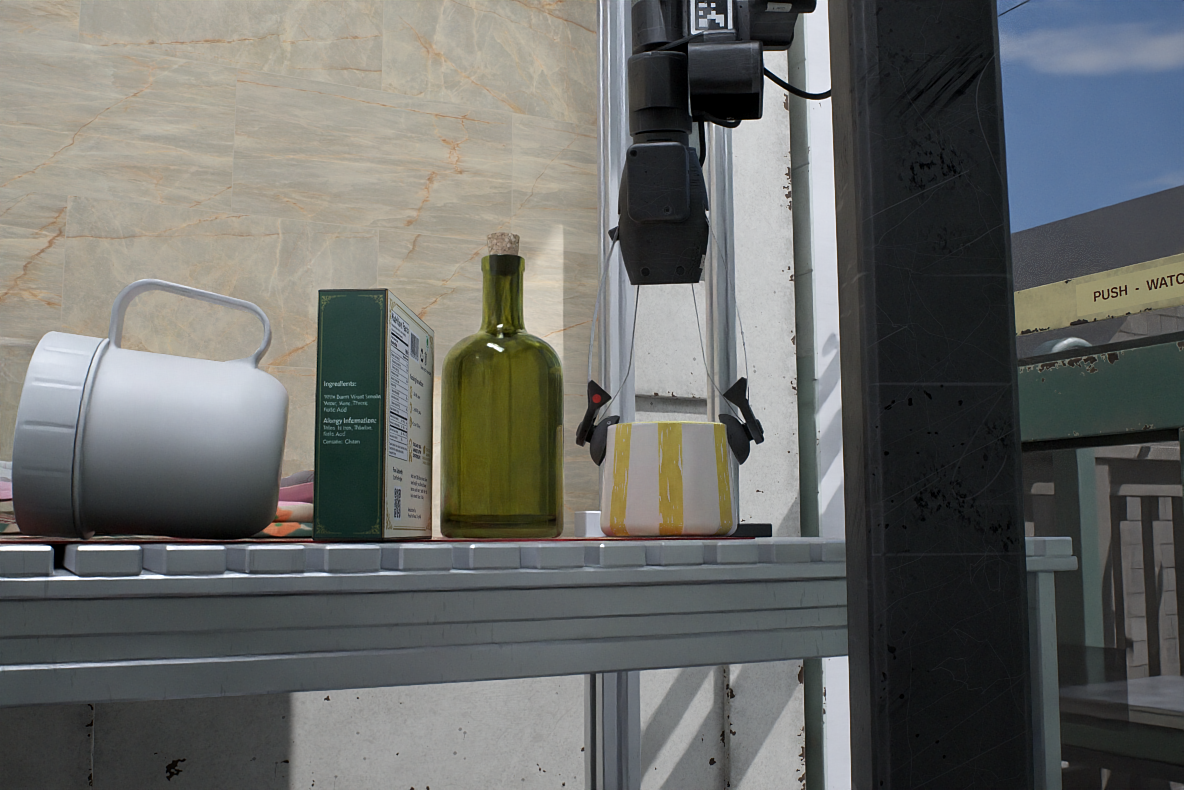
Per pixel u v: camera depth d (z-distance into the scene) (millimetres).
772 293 1608
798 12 809
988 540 271
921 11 286
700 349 1549
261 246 1109
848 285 297
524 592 559
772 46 879
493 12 1249
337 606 518
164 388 562
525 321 1226
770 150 1634
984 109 283
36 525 555
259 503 574
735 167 1605
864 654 279
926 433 274
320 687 511
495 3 1251
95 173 1046
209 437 558
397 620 530
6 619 457
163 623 484
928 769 265
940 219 280
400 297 1167
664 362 1523
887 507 273
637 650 584
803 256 1700
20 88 1024
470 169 1217
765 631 621
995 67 285
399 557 524
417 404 675
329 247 1139
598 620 586
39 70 1033
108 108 1057
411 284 1173
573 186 1270
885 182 281
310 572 512
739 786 1502
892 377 276
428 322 1177
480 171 1222
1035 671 712
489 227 1219
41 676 460
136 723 1211
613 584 571
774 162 1635
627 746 1169
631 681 1178
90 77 1053
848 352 297
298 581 502
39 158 1026
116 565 469
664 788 1468
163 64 1084
